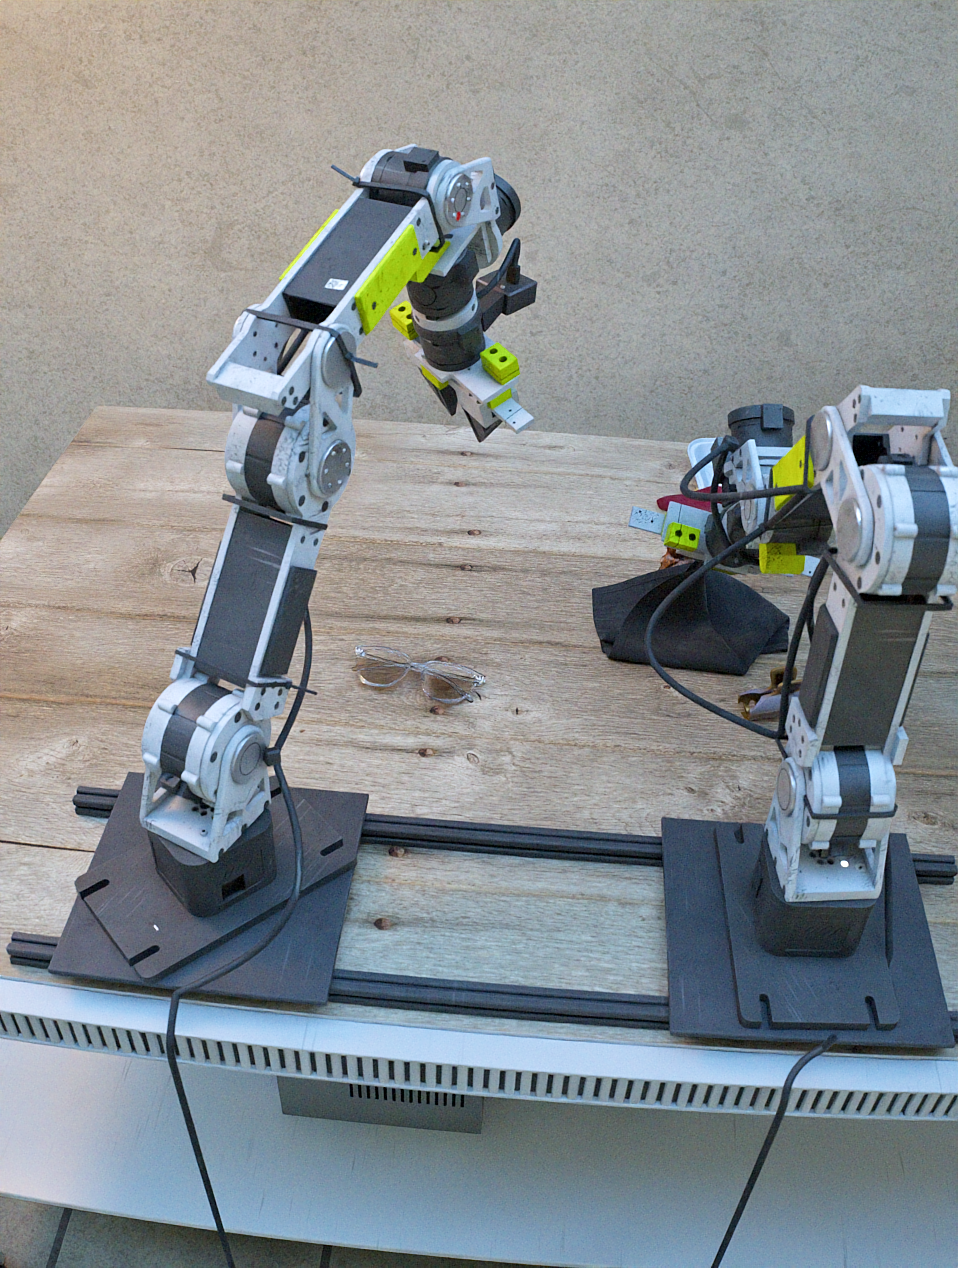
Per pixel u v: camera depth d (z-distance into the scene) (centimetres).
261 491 87.3
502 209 101.7
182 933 93.5
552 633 132.3
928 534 72.8
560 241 162.9
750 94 148.3
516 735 119.0
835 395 173.7
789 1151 138.2
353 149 156.8
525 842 105.2
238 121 155.2
